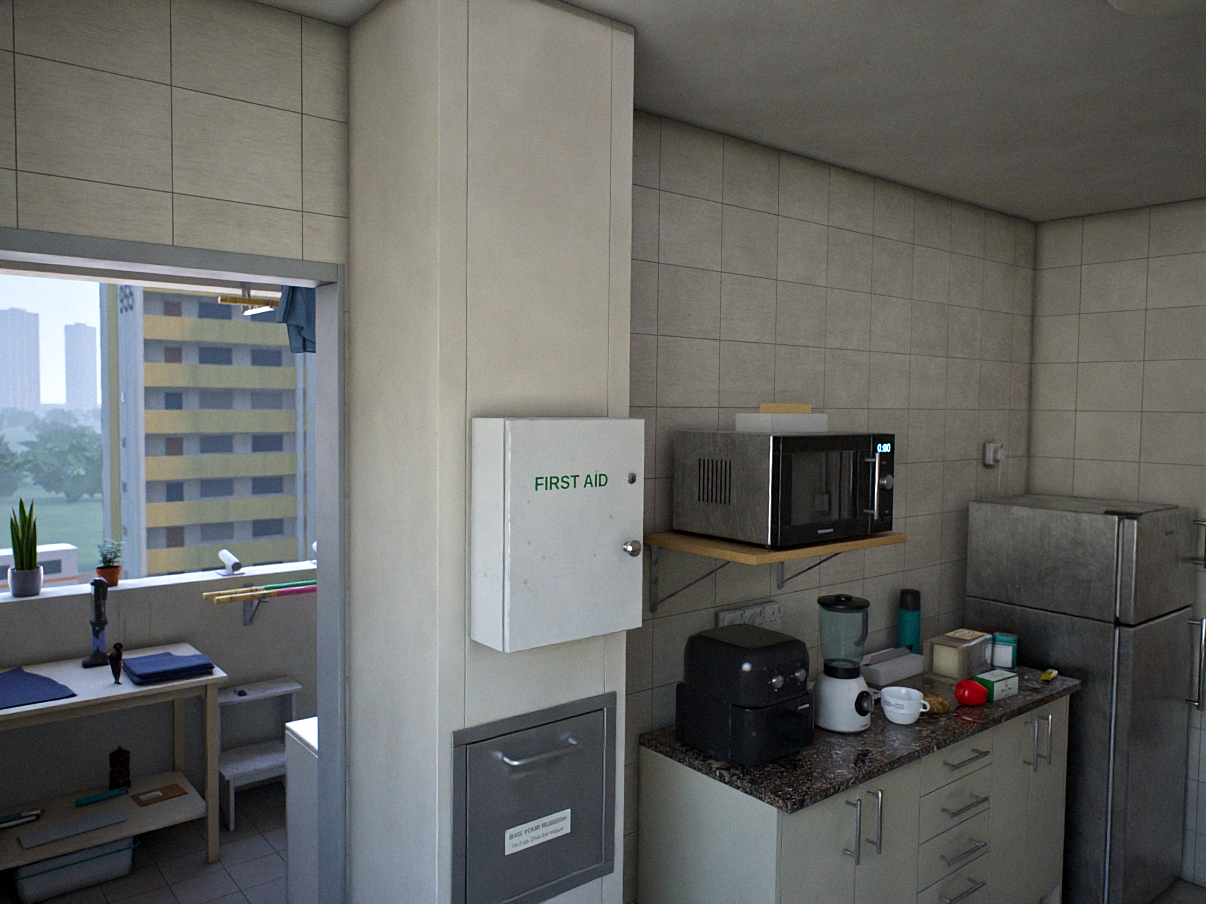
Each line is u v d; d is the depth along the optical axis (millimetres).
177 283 3859
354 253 1903
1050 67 2079
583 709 1874
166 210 1700
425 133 1646
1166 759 3243
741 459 2309
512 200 1712
